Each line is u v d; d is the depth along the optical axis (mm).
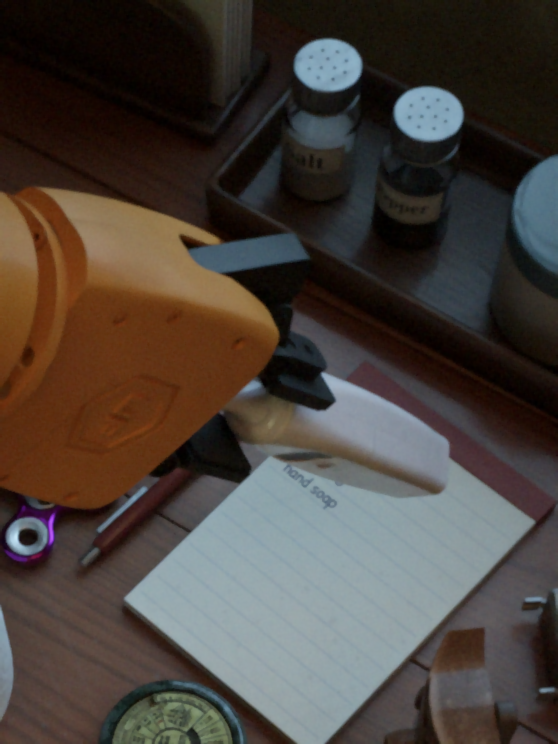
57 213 530
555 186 892
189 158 1015
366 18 1130
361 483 748
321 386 659
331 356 957
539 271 878
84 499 620
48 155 1023
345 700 869
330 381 687
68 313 525
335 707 868
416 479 741
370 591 891
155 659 892
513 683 876
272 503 914
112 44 996
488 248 970
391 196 935
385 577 894
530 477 921
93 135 1025
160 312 543
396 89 988
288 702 870
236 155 974
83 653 895
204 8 950
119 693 885
